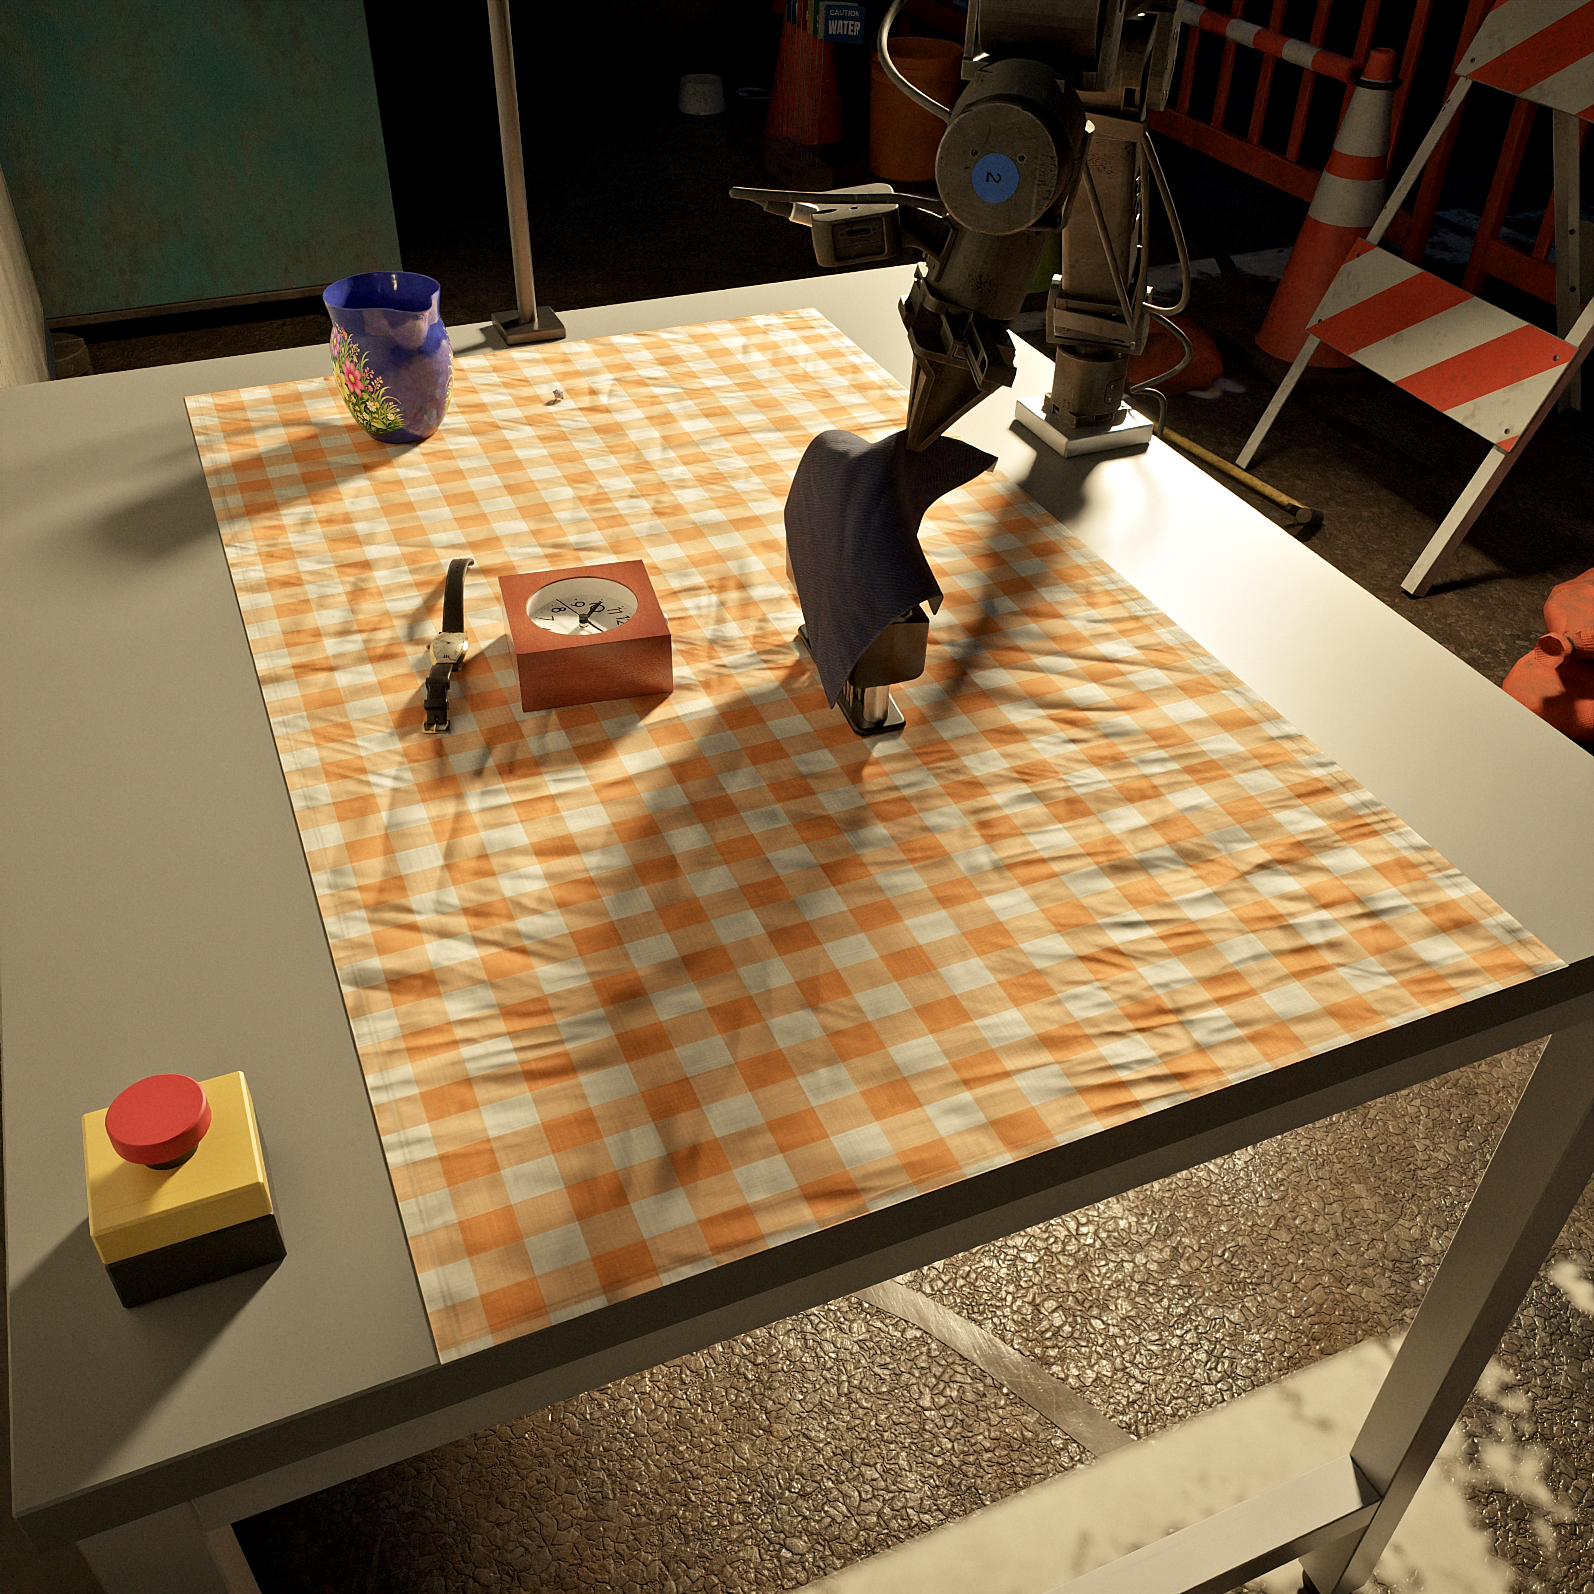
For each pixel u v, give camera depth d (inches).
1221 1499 59.72
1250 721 39.16
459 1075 29.43
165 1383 24.36
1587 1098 38.34
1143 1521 58.99
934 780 36.99
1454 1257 44.59
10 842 34.63
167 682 39.73
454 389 54.33
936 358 33.20
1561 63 107.67
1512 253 147.42
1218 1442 61.56
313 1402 24.15
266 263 145.11
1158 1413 62.54
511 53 52.41
